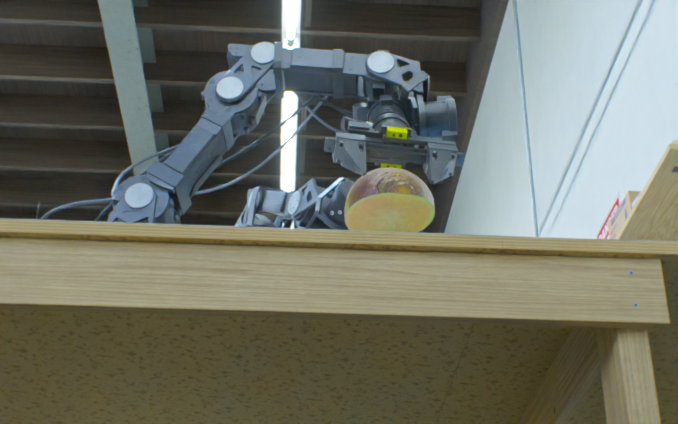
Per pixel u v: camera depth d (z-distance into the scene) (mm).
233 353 1619
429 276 1317
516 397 1770
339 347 1597
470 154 7910
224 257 1314
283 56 1708
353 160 1515
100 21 7210
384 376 1695
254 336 1564
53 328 1544
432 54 7914
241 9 7333
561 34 5261
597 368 1428
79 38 7782
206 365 1660
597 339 1402
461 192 8279
